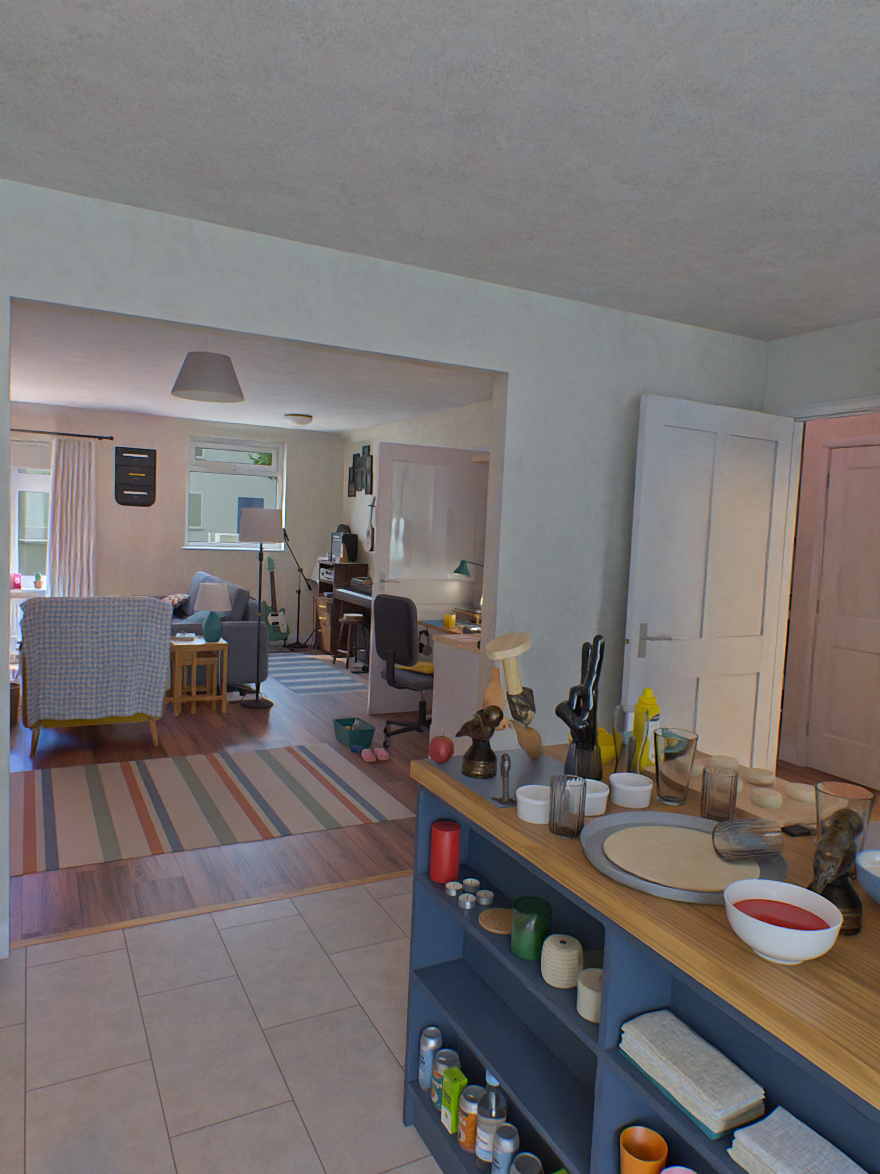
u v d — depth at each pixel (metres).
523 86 1.745
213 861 3.334
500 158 2.092
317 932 2.801
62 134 2.068
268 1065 2.112
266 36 1.605
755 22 1.493
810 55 1.586
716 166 2.081
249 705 6.002
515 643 1.777
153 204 2.514
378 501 5.815
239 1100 1.981
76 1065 2.079
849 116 1.807
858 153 1.977
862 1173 0.986
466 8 1.490
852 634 4.825
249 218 2.596
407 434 7.631
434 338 3.073
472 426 6.514
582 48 1.598
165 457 8.244
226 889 3.090
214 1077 2.058
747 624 3.761
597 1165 1.277
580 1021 1.332
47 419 7.707
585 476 3.470
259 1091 2.015
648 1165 1.220
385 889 3.151
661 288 3.139
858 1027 0.910
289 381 5.691
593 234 2.599
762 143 1.949
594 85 1.728
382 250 2.845
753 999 0.976
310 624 9.147
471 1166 1.664
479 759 1.730
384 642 5.141
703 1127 1.096
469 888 1.780
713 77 1.678
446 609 6.168
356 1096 2.013
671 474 3.415
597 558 3.543
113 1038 2.191
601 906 1.235
